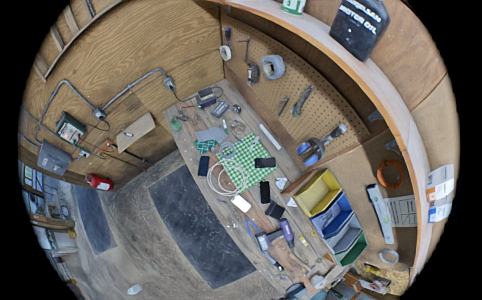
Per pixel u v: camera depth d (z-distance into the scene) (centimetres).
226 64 102.8
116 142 105.0
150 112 107.6
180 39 72.0
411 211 17.6
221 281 129.4
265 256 73.1
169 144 172.9
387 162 27.7
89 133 71.7
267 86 75.4
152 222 156.5
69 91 35.1
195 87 122.0
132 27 42.7
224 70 121.9
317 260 71.3
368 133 33.8
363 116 34.7
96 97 58.8
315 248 75.5
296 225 83.2
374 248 40.9
